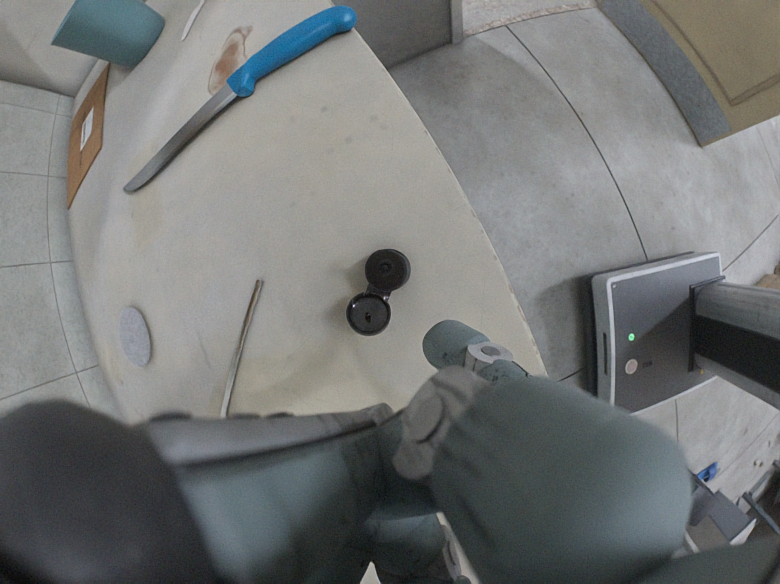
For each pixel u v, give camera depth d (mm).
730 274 772
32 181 214
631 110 802
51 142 250
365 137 196
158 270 250
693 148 748
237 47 205
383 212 201
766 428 711
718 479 833
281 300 223
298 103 202
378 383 217
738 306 427
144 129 239
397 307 207
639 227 871
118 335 283
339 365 221
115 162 256
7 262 164
